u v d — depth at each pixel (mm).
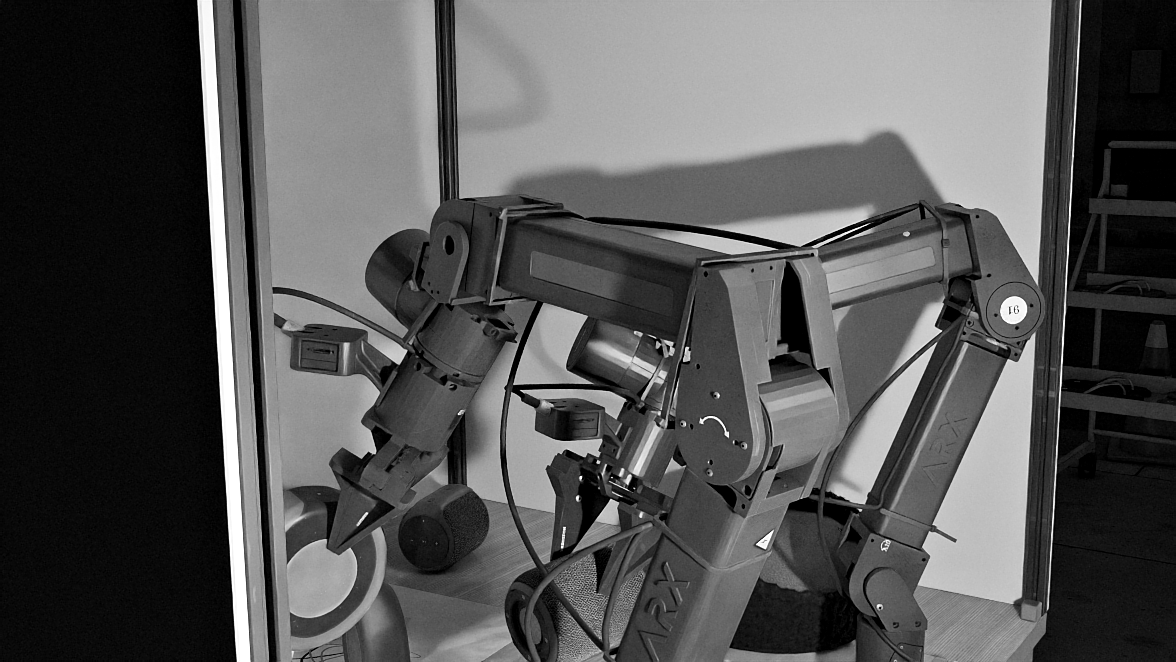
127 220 459
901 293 1490
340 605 966
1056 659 3014
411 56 1745
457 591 1529
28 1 472
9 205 497
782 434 704
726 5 1556
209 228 436
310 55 1595
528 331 935
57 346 494
